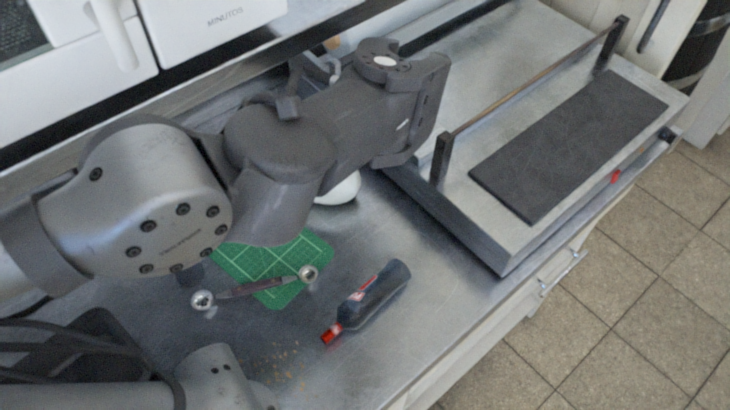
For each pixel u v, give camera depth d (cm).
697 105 192.9
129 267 26.7
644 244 188.4
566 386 157.4
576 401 154.8
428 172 78.9
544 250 80.1
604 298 175.1
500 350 163.6
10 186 34.0
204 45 37.8
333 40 85.4
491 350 163.5
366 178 87.5
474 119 74.5
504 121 85.7
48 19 29.4
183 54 37.1
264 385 66.9
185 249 27.9
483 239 73.9
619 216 195.5
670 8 96.9
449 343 70.9
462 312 73.7
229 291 73.3
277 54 42.7
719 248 188.1
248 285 73.3
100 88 34.4
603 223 193.4
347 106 36.7
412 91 41.6
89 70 33.1
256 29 42.5
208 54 40.5
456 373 146.9
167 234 26.2
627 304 174.0
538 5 102.3
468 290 75.7
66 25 30.3
